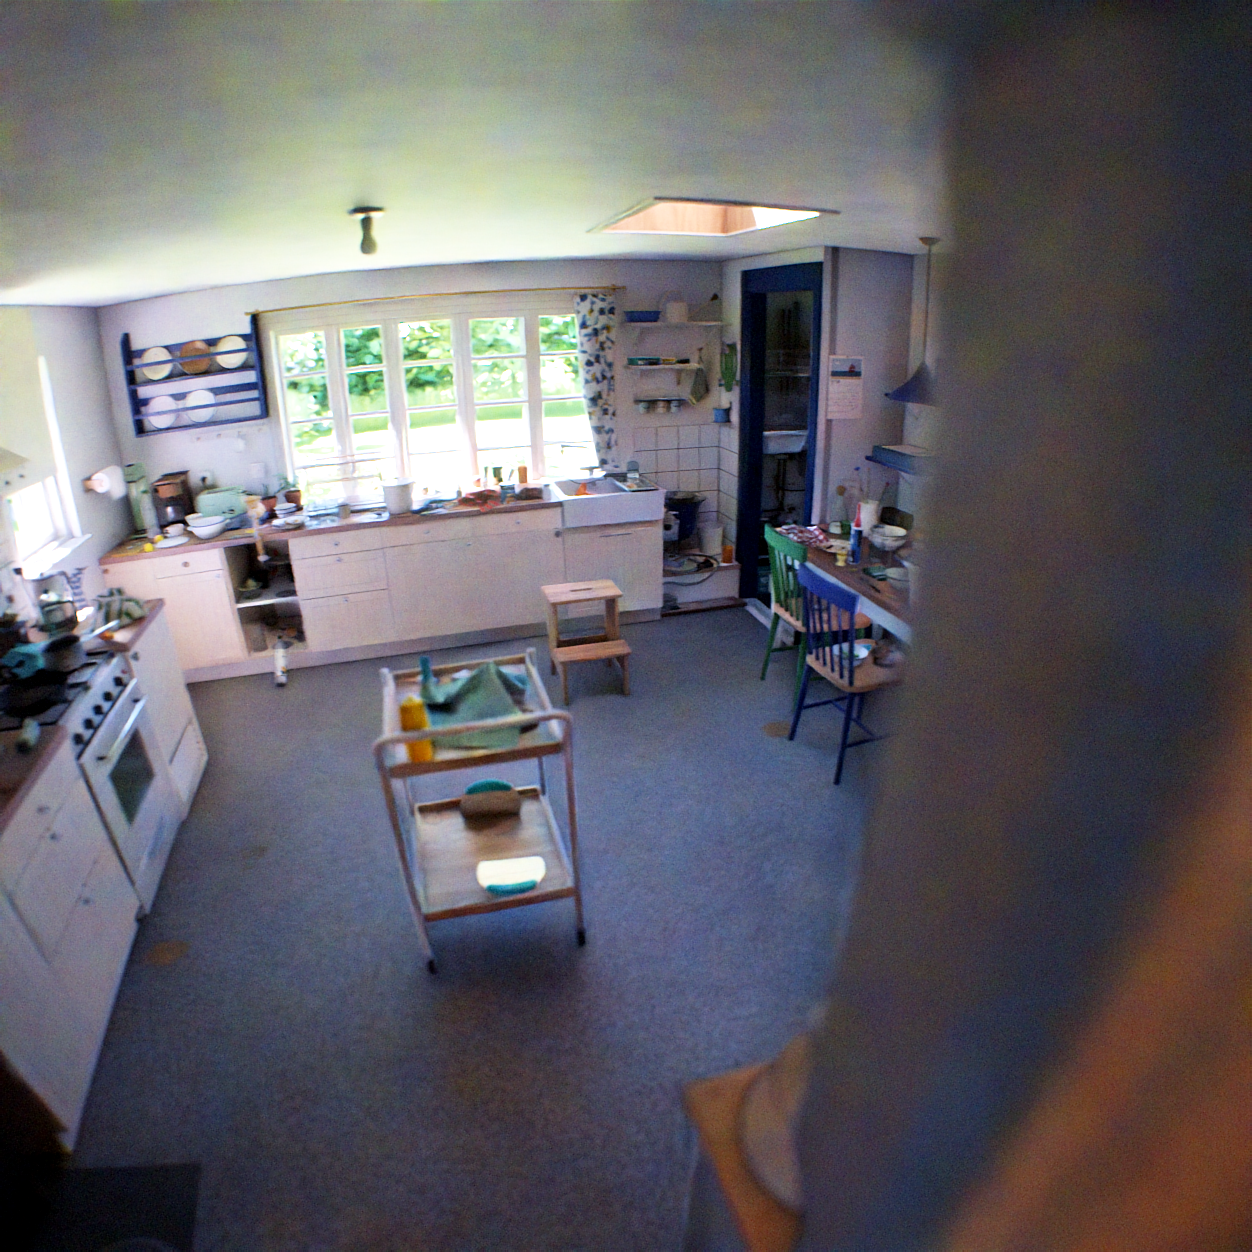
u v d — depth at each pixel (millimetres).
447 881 2128
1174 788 206
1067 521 242
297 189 1522
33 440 2254
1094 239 202
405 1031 1866
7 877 1400
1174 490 195
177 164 1117
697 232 2875
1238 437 169
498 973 2078
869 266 3316
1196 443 184
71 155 907
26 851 1510
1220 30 134
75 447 3164
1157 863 213
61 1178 1295
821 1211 508
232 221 1784
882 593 2864
